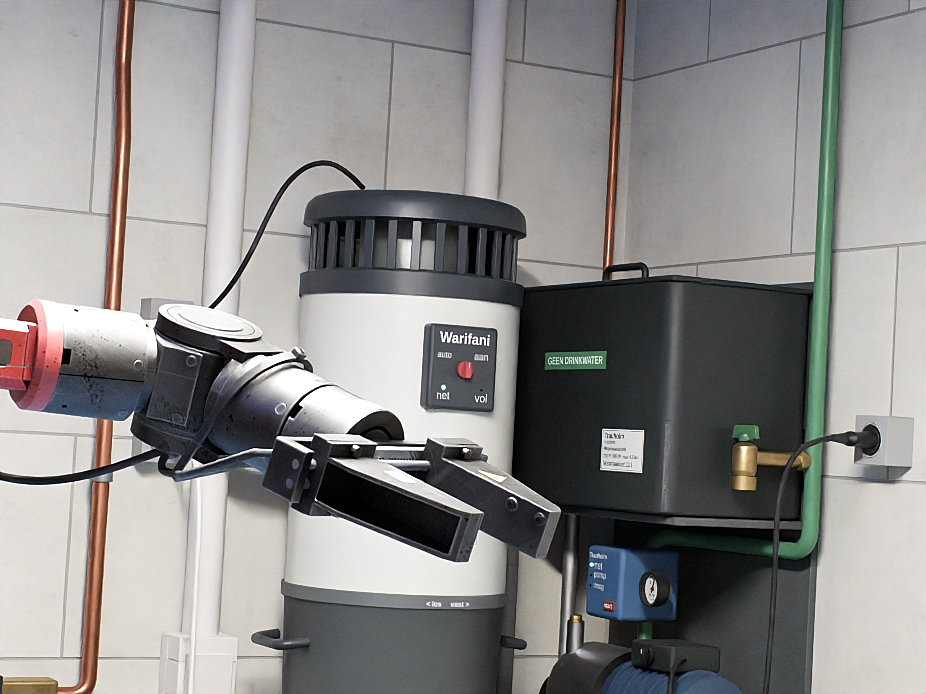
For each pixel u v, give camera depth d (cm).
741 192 280.1
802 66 269.7
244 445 100.9
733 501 254.2
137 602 267.8
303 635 256.1
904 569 244.4
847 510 254.8
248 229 276.3
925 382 243.4
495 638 260.7
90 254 265.3
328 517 254.2
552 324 276.0
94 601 257.7
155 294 269.6
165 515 269.9
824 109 257.5
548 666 298.6
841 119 261.5
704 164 288.6
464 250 255.5
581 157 302.7
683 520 250.4
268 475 93.3
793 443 258.9
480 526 98.5
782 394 258.2
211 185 269.2
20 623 260.1
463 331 253.0
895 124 251.8
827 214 256.5
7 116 260.2
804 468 254.6
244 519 275.4
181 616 270.8
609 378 261.9
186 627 266.0
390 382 252.2
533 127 298.7
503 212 258.8
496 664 262.2
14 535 259.8
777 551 237.3
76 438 264.0
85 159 265.2
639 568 270.4
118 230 259.9
